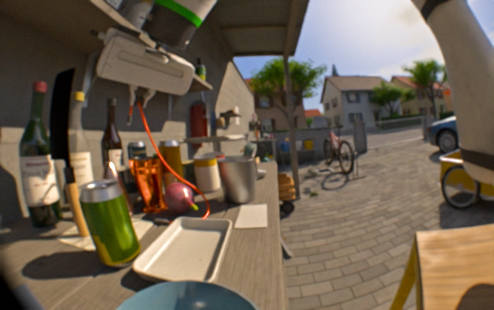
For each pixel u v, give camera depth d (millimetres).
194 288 73
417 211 1148
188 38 235
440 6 142
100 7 146
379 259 738
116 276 66
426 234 197
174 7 174
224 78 1984
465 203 868
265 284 113
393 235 947
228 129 2046
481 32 105
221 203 347
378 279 567
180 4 176
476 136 132
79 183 160
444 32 157
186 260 134
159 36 183
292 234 1295
